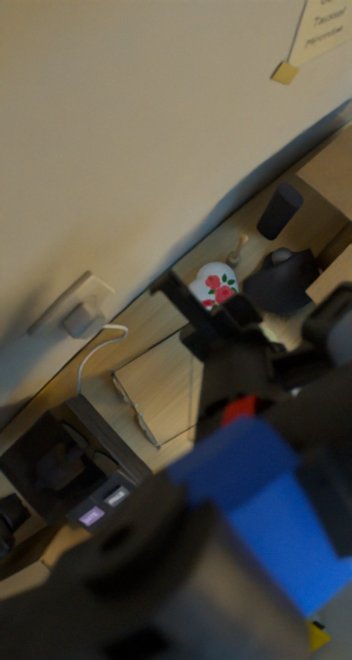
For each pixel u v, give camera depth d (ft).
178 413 1.474
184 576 0.171
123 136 0.485
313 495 0.260
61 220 0.566
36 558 0.974
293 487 0.264
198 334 0.672
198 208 1.107
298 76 0.680
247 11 0.357
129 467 1.255
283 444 0.287
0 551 0.988
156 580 0.181
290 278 1.332
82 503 1.061
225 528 0.223
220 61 0.453
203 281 1.368
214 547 0.194
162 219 0.951
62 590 0.223
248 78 0.559
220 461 0.291
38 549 1.080
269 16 0.392
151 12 0.276
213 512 0.235
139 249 1.024
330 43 0.586
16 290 0.638
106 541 0.250
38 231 0.537
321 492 0.256
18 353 0.925
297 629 0.195
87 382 1.493
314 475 0.256
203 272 1.377
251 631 0.167
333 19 0.482
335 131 1.566
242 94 0.607
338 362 0.471
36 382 1.353
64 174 0.462
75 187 0.513
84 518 1.167
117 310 1.456
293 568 0.253
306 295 1.375
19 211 0.451
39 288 0.717
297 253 1.354
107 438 1.316
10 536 1.155
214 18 0.341
